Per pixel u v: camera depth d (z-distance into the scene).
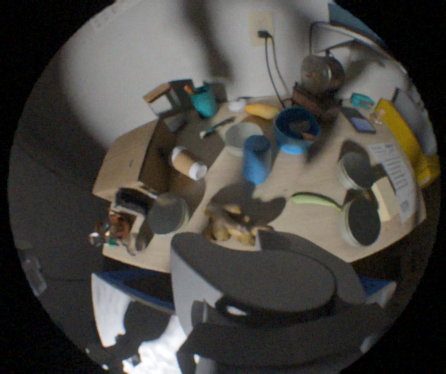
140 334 0.158
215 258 0.054
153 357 0.123
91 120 0.430
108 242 0.191
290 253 0.058
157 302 0.218
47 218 0.433
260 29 0.205
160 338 0.154
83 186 0.831
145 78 0.337
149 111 0.480
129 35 0.166
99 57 0.186
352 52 0.161
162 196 0.288
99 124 0.470
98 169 0.857
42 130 0.287
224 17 0.176
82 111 0.361
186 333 0.054
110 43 0.160
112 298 0.206
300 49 0.244
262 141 0.210
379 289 0.108
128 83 0.335
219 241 0.252
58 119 0.315
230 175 0.310
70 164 0.695
